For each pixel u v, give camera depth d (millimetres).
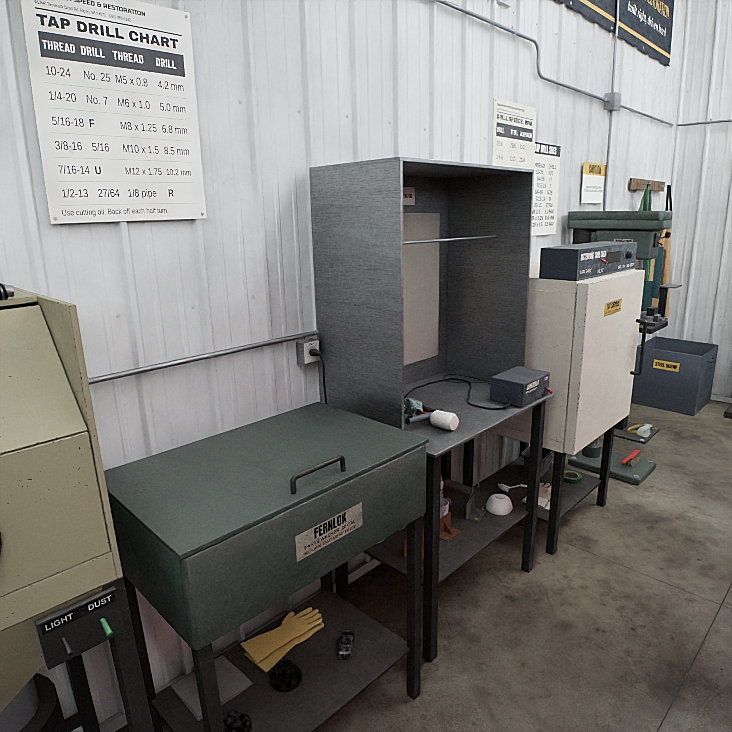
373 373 1839
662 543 2647
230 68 1619
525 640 2068
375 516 1467
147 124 1458
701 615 2152
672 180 4511
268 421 1741
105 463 1564
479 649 2032
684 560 2508
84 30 1304
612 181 3743
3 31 1188
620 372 2629
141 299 1558
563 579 2413
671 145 4456
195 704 1557
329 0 1829
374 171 1650
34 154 1298
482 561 2561
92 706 1577
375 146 2103
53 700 1249
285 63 1753
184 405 1716
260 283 1833
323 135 1915
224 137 1650
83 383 901
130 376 1574
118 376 1507
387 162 1607
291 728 1492
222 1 1561
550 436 2445
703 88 4217
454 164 1753
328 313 1940
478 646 2047
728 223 4288
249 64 1647
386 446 1535
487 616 2203
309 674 1678
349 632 1812
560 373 2348
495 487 2926
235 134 1673
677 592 2295
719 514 2879
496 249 2296
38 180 1315
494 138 2618
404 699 1823
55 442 884
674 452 3649
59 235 1373
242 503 1243
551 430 2435
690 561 2498
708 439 3838
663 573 2423
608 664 1936
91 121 1357
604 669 1914
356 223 1750
